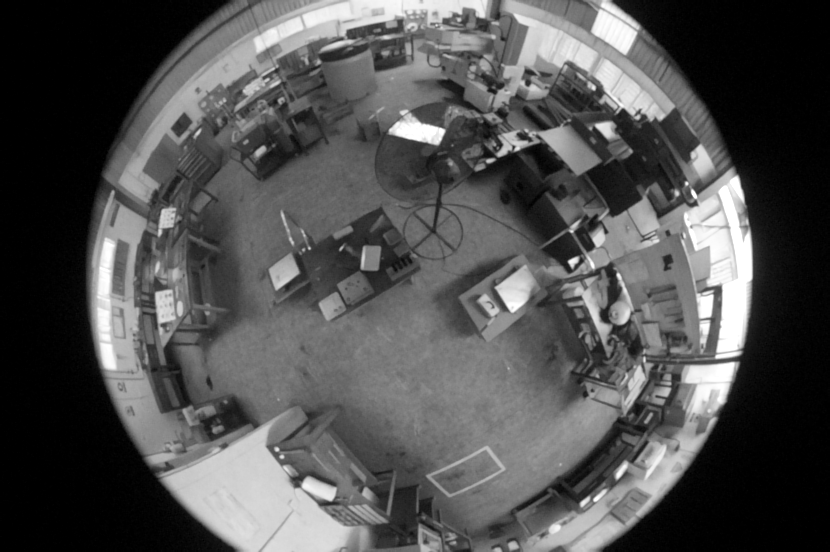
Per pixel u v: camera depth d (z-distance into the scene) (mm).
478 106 2692
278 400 1857
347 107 2787
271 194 2462
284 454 1003
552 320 2083
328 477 976
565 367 1952
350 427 1824
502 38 1628
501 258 2241
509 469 1651
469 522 1375
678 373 1042
